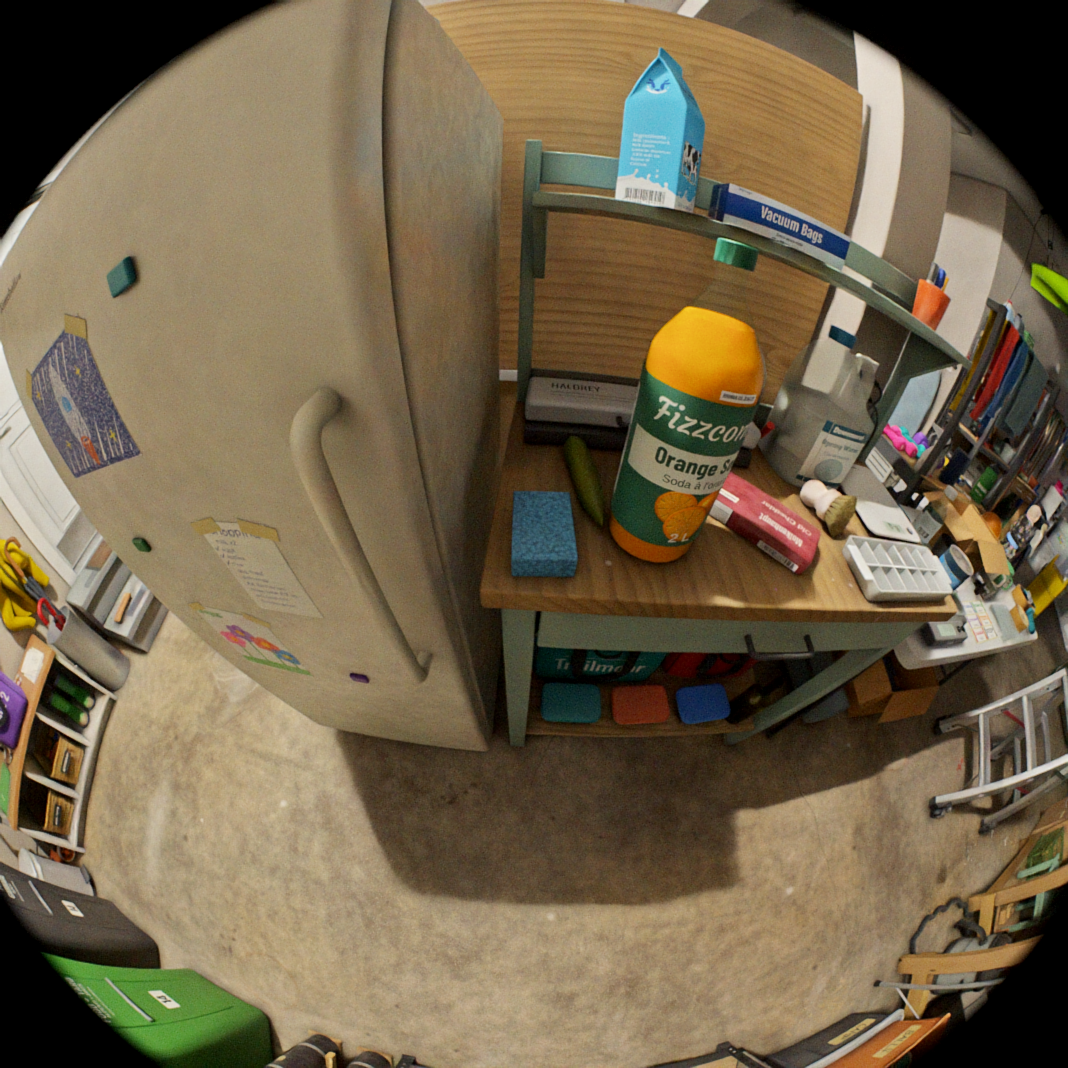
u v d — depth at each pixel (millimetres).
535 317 643
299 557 310
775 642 468
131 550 319
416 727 799
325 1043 320
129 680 1014
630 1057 401
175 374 156
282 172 79
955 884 484
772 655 430
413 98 92
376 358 176
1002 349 376
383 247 145
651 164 256
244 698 1088
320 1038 334
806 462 487
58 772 475
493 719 1107
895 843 747
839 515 435
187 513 264
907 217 227
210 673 1124
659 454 302
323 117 60
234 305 131
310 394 184
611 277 566
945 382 1434
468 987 592
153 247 82
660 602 377
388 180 125
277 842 798
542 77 240
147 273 93
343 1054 321
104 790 667
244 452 214
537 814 960
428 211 183
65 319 78
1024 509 1406
